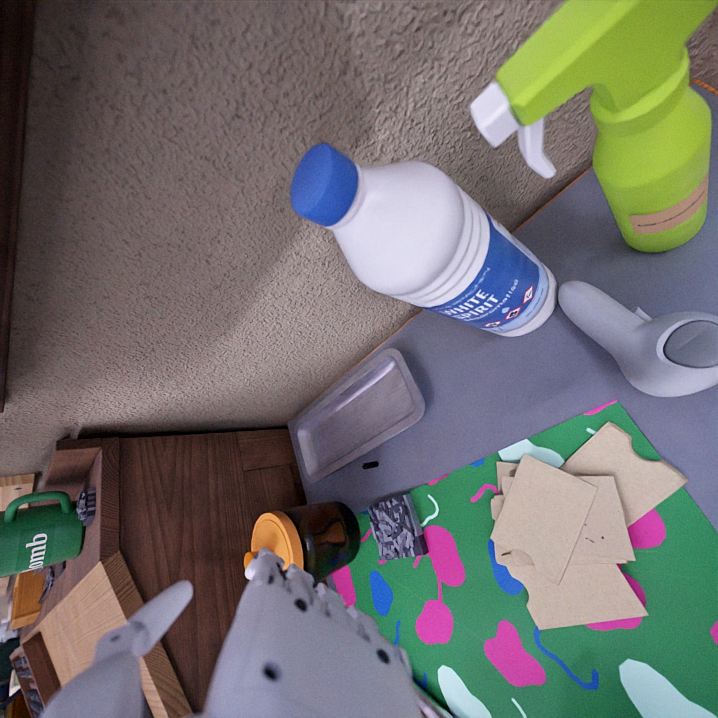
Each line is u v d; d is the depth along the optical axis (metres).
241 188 0.237
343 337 0.456
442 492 0.380
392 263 0.184
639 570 0.256
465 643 0.344
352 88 0.207
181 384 0.424
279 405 0.580
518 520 0.302
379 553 0.416
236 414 0.553
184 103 0.186
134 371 0.371
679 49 0.129
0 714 1.704
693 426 0.244
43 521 0.433
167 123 0.191
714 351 0.203
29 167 0.187
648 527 0.255
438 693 0.359
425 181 0.176
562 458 0.300
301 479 0.569
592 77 0.132
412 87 0.217
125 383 0.384
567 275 0.313
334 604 0.169
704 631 0.230
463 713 0.339
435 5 0.186
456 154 0.271
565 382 0.305
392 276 0.191
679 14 0.118
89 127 0.181
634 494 0.261
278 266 0.310
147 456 0.467
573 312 0.284
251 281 0.314
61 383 0.348
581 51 0.122
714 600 0.228
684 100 0.154
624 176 0.184
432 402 0.402
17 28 0.139
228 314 0.342
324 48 0.186
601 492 0.269
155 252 0.257
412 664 0.385
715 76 0.290
